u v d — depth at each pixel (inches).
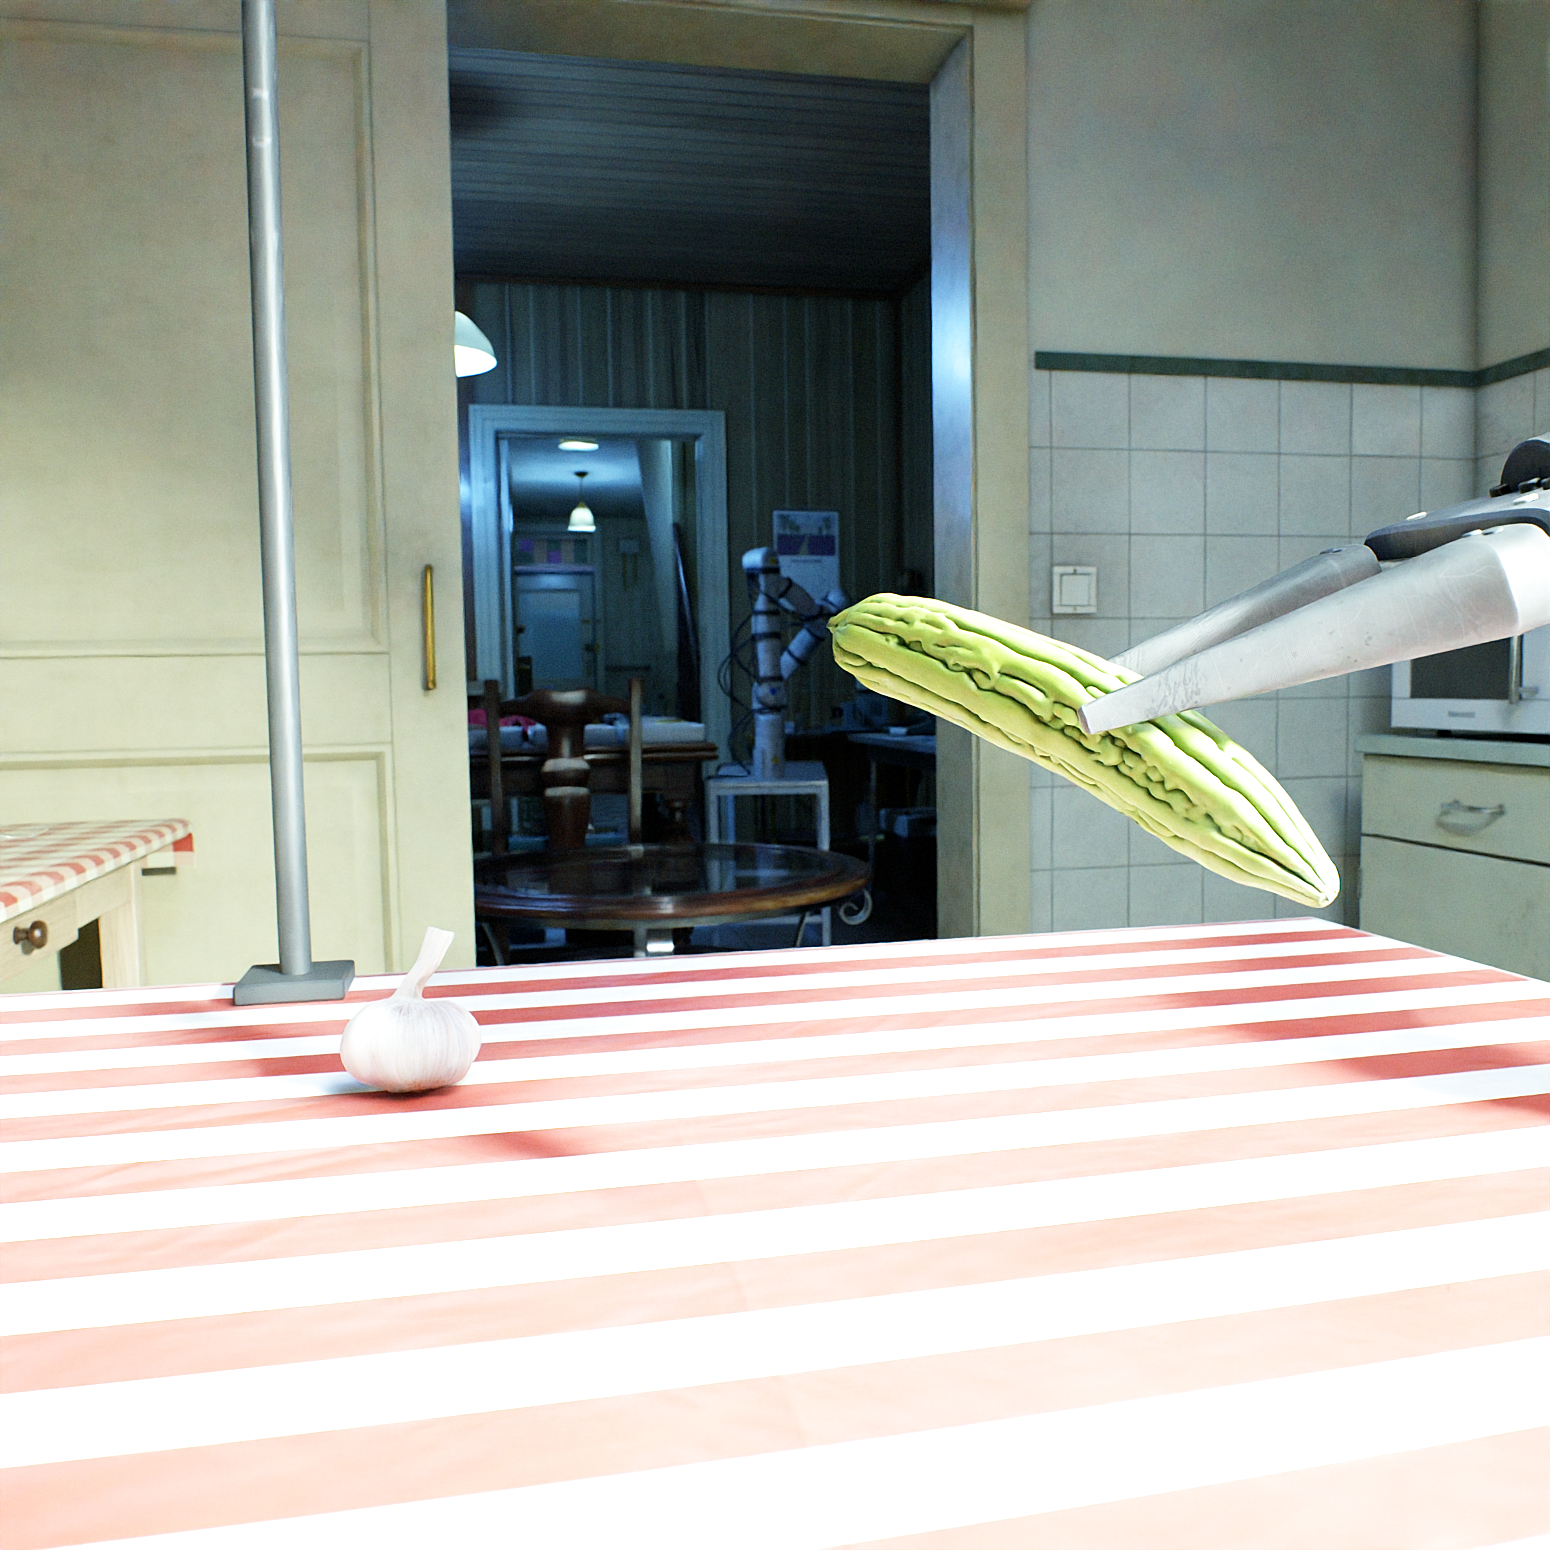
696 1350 13.59
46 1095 22.52
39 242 75.46
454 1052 22.00
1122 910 95.05
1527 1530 10.38
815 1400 12.59
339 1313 14.49
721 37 88.35
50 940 58.64
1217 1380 12.80
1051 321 90.85
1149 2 90.74
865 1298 14.68
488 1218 17.07
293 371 78.86
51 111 75.09
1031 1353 13.40
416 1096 22.25
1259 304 94.02
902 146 171.04
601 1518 10.82
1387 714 98.50
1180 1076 22.66
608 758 147.45
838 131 166.04
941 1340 13.71
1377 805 86.54
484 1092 22.43
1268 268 93.98
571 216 194.72
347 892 81.63
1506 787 75.18
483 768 147.08
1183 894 95.98
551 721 133.02
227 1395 12.79
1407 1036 24.85
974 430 90.19
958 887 95.59
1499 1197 17.11
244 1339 13.91
